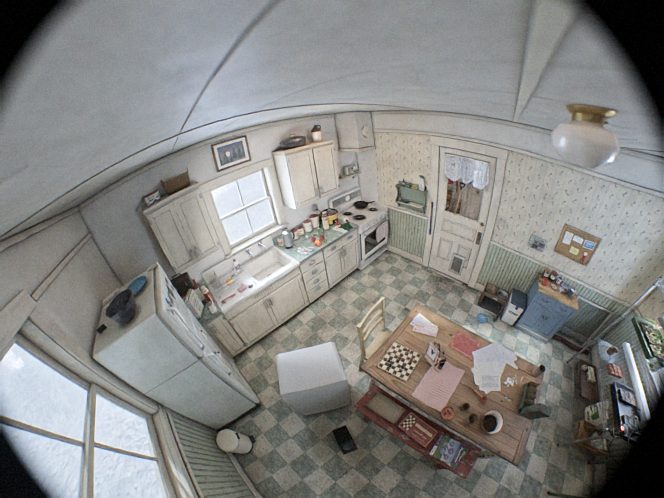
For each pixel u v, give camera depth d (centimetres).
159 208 155.1
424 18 12.5
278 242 293.4
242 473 118.8
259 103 71.6
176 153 165.9
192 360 118.2
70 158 21.1
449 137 208.8
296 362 154.8
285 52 23.8
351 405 187.0
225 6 8.5
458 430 90.6
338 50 25.7
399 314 279.3
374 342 203.5
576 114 24.3
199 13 8.2
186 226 179.8
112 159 47.3
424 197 283.8
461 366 132.3
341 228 313.0
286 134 247.4
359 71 41.6
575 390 95.7
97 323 88.3
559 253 146.0
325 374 143.2
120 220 146.5
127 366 81.7
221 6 8.4
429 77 42.9
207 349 144.3
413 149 261.4
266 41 18.2
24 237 38.8
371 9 12.1
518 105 48.3
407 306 287.9
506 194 185.3
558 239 143.5
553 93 22.8
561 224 134.7
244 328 240.9
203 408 136.4
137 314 92.6
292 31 16.6
